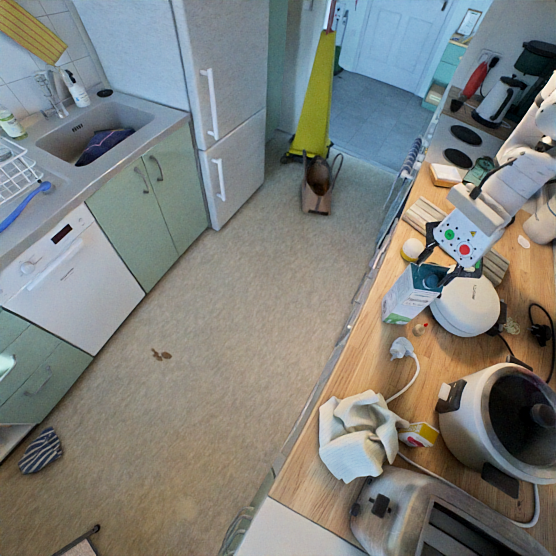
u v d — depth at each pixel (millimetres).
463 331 684
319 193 2239
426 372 675
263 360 1554
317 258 1922
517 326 732
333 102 3083
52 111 1080
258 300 1734
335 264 1910
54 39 970
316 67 1737
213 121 1226
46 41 965
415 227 912
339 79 3468
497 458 445
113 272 1252
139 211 1225
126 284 1377
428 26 2855
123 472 1201
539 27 1300
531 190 385
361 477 547
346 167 2447
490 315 670
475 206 372
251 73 1343
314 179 2252
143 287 1518
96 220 1036
